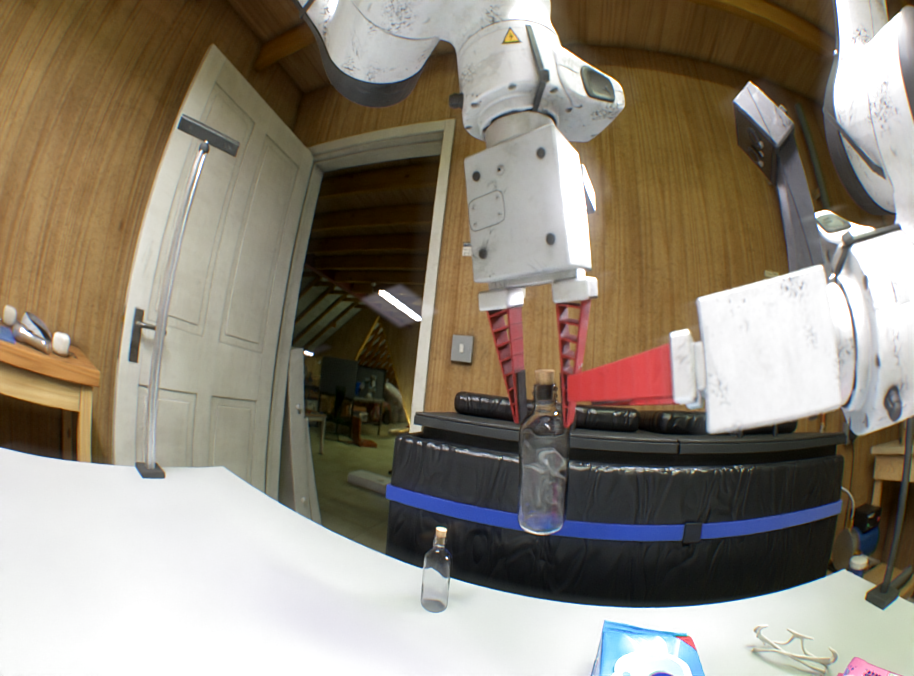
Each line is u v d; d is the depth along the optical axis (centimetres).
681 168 119.3
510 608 40.7
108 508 28.2
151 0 74.3
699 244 112.5
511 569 54.8
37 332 40.1
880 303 5.6
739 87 114.0
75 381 47.1
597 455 58.3
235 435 133.5
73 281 68.8
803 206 11.0
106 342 86.8
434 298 140.2
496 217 22.3
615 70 135.8
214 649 19.4
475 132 25.5
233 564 34.9
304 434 193.9
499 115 22.7
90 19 46.3
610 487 52.6
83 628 9.2
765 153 13.5
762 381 10.9
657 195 121.0
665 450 52.8
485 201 22.7
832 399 7.8
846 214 83.8
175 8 89.5
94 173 72.6
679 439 53.5
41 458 22.6
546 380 23.5
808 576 32.5
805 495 37.6
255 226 141.8
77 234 68.7
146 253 85.1
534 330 127.3
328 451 489.7
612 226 124.9
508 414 82.3
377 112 171.7
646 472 51.2
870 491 57.1
